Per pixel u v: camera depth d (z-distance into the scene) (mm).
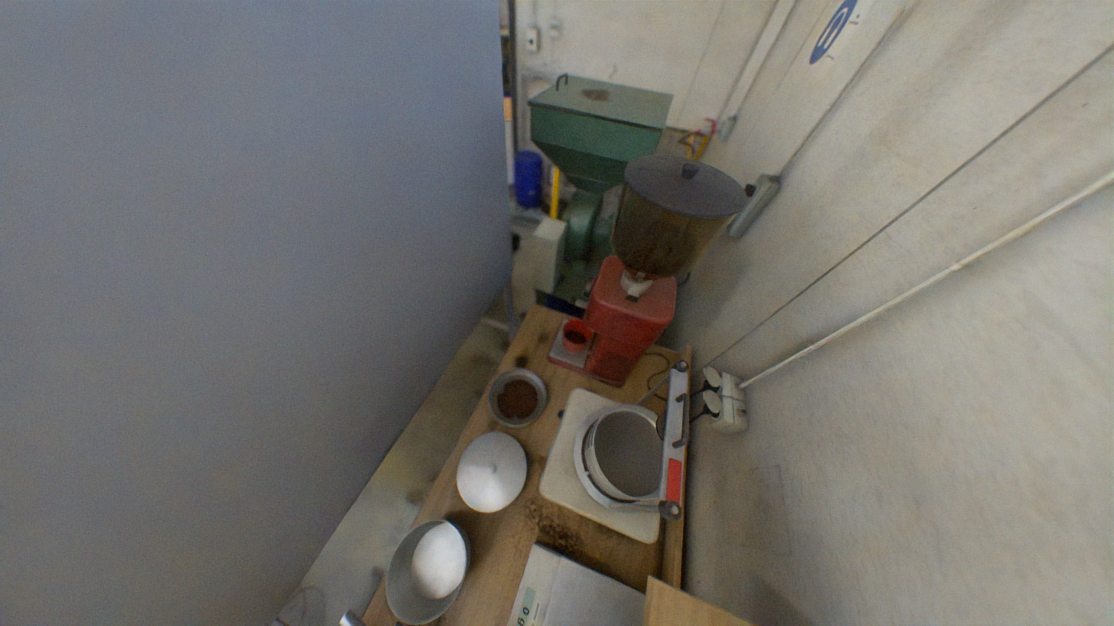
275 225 380
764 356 643
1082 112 269
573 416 787
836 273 519
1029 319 263
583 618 562
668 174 480
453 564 659
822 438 435
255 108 319
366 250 537
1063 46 298
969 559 248
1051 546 209
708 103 1982
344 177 449
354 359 601
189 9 250
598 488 649
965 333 308
